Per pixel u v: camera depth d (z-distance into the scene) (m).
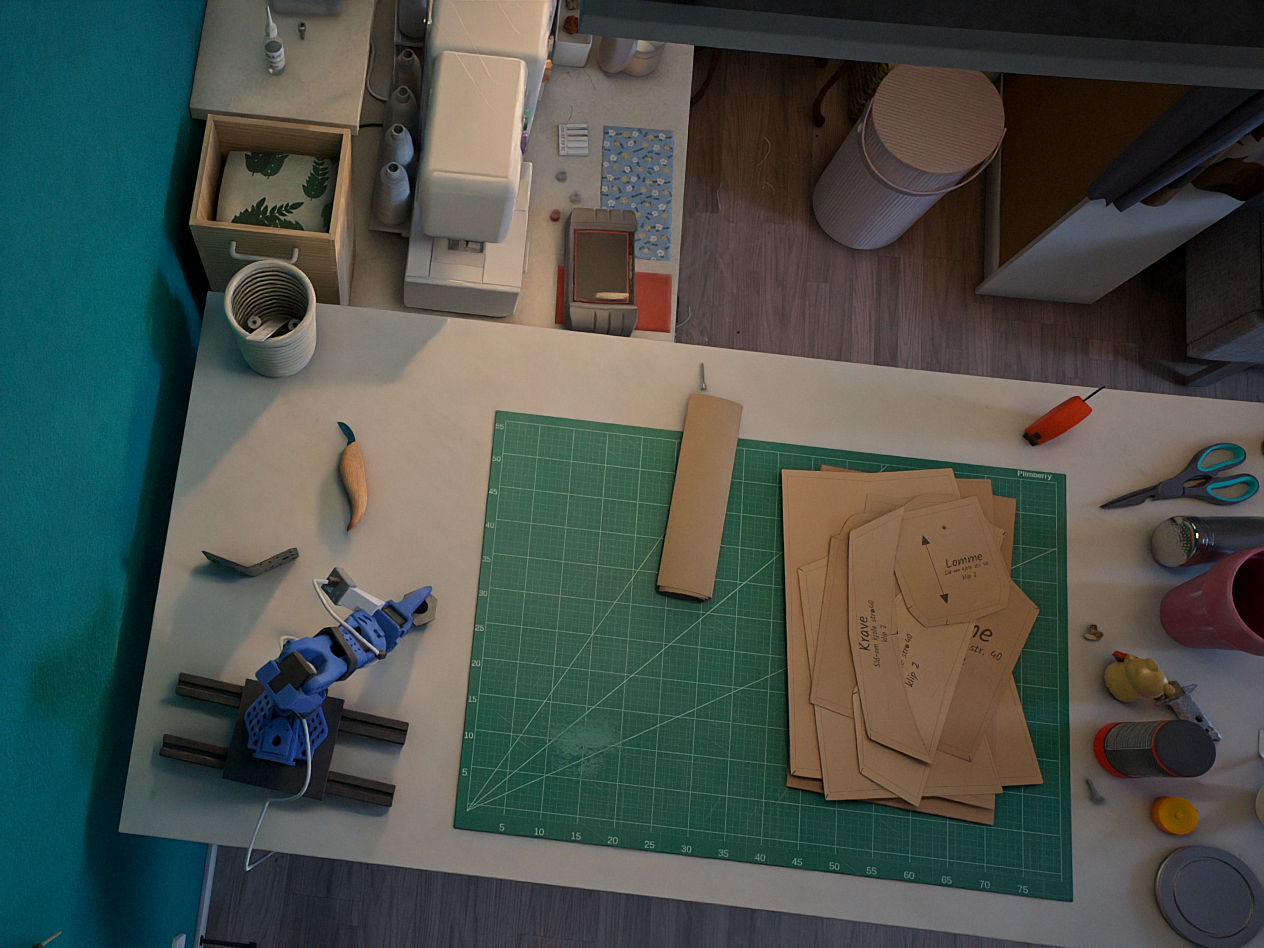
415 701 1.220
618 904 2.156
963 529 1.243
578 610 1.239
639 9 0.426
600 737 1.209
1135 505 1.271
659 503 1.266
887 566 1.232
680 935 2.144
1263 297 2.053
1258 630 1.196
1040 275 2.330
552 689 1.220
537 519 1.262
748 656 1.229
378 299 1.528
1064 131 2.178
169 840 1.710
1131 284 2.440
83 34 0.911
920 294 2.435
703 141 2.514
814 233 2.466
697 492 1.248
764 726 1.212
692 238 2.463
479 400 1.296
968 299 2.433
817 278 2.443
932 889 1.179
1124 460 1.282
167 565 1.252
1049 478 1.274
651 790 1.197
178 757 1.176
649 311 1.525
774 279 2.442
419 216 1.451
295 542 1.258
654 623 1.237
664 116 1.591
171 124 1.222
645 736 1.210
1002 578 1.230
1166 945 1.168
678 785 1.198
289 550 1.200
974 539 1.240
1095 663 1.231
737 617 1.238
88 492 1.074
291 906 2.154
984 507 1.255
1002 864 1.182
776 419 1.292
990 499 1.257
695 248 2.457
